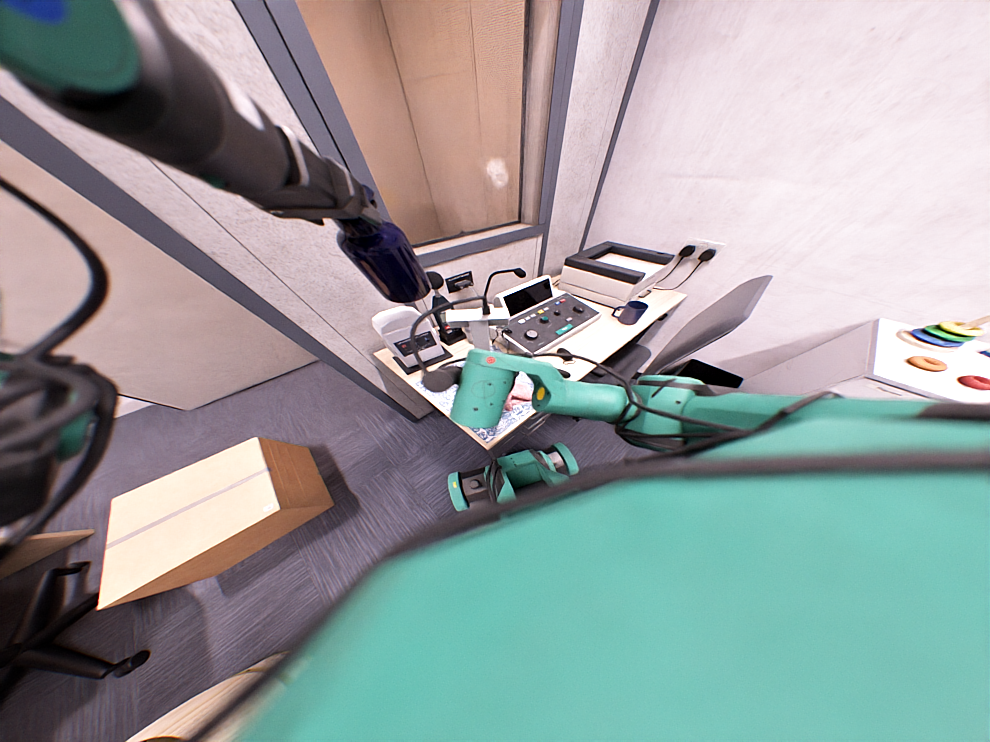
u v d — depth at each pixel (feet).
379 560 0.251
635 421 1.016
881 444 0.217
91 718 2.193
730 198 2.590
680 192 2.812
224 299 3.749
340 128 1.317
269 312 1.716
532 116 2.131
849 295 2.545
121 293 3.066
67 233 0.467
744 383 3.822
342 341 2.275
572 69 1.880
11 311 2.666
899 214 2.031
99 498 3.506
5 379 0.396
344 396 4.862
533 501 0.246
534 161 2.395
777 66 1.909
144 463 3.876
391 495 3.540
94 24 0.291
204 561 2.501
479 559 0.179
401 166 4.276
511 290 2.492
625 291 2.884
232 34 0.966
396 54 3.327
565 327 2.658
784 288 2.835
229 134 0.479
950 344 2.041
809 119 1.983
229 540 2.482
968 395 1.755
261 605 2.717
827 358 2.605
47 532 3.208
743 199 2.535
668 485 0.219
